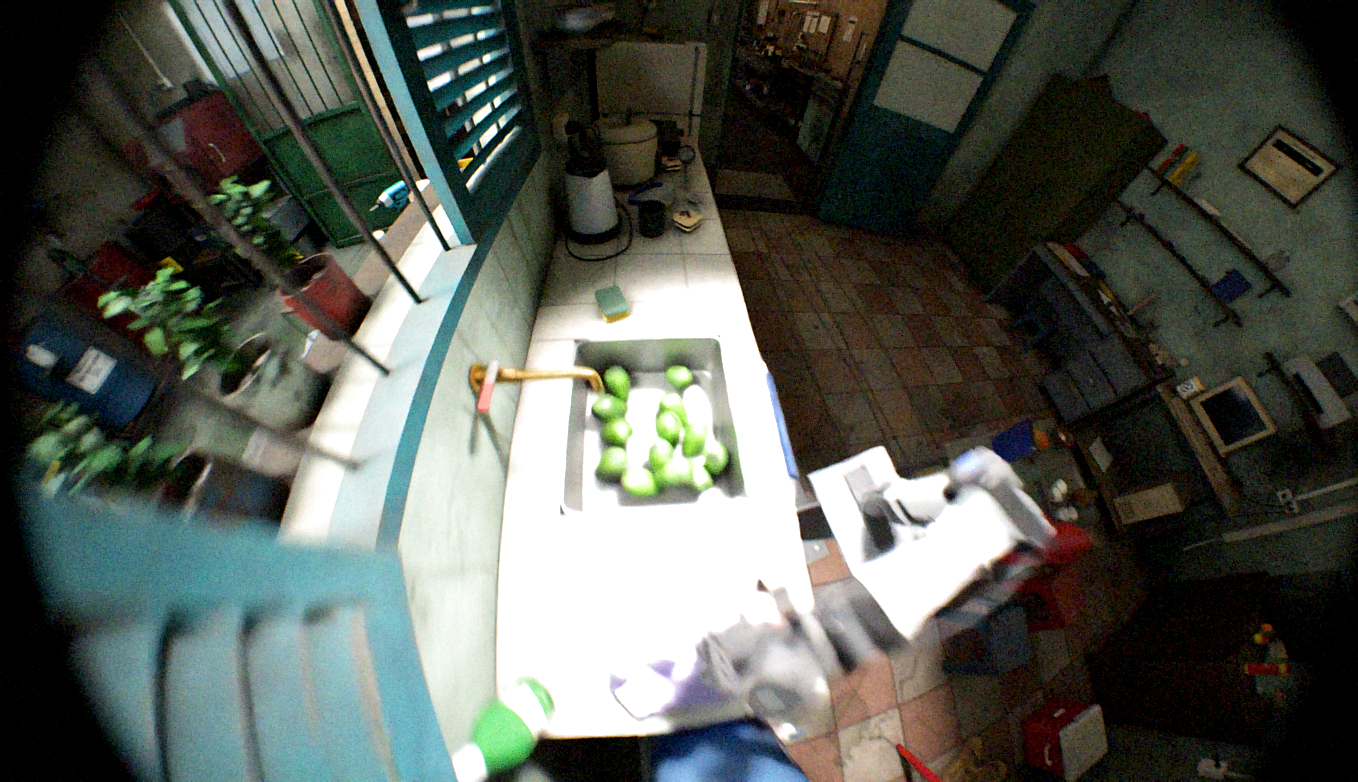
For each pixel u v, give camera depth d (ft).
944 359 6.260
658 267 2.896
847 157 6.959
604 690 1.238
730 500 2.351
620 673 1.217
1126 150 3.591
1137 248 4.400
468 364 1.455
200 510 0.494
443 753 0.460
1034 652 3.122
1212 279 2.938
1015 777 2.109
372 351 1.225
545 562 1.550
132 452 0.360
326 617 0.421
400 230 1.837
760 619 1.504
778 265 7.221
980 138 6.410
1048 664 2.987
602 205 2.750
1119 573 3.722
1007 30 3.792
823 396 5.406
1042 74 4.661
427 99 0.937
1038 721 2.378
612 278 2.762
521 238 2.138
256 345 0.873
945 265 8.466
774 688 0.736
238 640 0.222
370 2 0.540
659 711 1.167
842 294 6.944
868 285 7.271
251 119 3.395
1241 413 2.192
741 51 14.676
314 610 0.392
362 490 0.813
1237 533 2.250
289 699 0.253
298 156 4.271
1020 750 2.323
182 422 3.230
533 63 1.956
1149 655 2.035
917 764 2.184
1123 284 4.859
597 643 1.363
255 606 0.277
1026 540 0.713
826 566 3.912
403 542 0.868
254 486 0.712
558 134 2.675
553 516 1.694
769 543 1.737
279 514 0.788
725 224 7.926
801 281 7.004
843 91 8.366
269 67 0.389
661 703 1.161
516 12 1.489
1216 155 2.341
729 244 7.455
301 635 0.334
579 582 1.520
